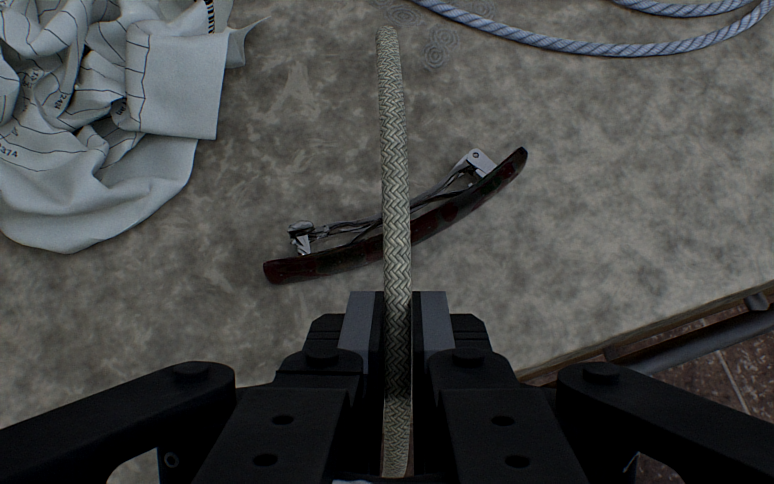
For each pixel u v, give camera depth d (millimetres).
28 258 280
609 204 291
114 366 269
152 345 271
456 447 80
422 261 283
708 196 293
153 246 282
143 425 98
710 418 97
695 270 284
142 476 258
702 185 294
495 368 114
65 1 270
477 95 304
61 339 271
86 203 252
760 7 313
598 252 285
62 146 269
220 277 279
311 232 272
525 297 279
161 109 270
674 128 302
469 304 278
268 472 75
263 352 271
